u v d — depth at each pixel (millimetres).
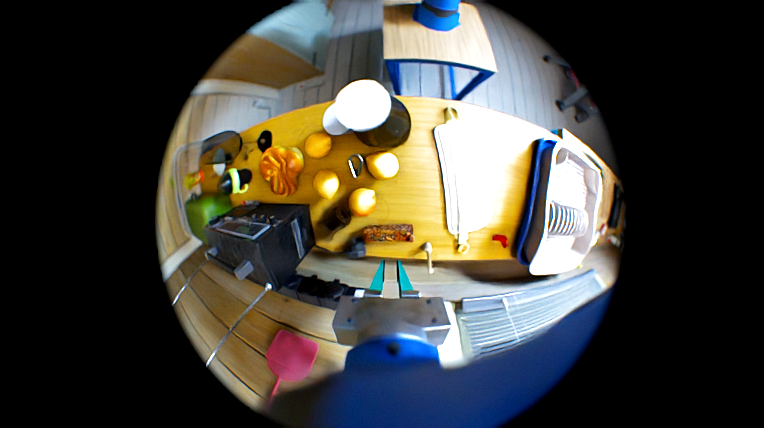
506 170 353
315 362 238
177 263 276
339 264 572
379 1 533
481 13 443
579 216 305
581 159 221
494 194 381
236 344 191
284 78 828
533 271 339
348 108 115
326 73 970
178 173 278
